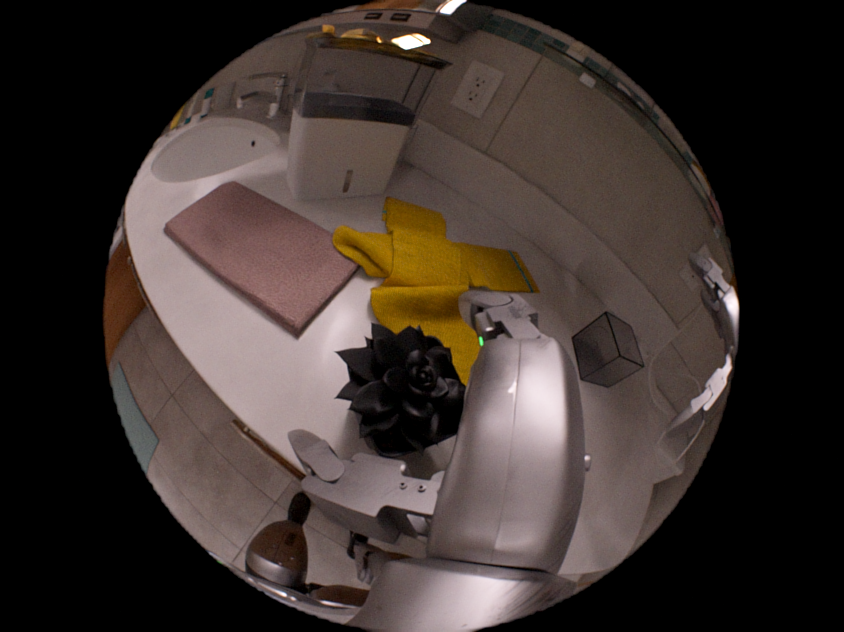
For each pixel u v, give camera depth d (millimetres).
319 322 250
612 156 342
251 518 630
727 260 251
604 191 393
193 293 208
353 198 382
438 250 330
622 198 380
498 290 375
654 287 439
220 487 643
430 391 159
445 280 326
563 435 54
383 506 71
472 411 71
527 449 55
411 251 309
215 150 513
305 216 324
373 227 358
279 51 399
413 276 296
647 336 489
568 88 297
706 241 294
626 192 368
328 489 79
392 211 377
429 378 155
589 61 219
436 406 161
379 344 156
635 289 449
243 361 200
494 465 56
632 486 264
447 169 498
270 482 747
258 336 218
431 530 52
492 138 437
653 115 218
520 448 56
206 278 223
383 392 153
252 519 630
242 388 188
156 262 201
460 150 460
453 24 245
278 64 443
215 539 475
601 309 490
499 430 62
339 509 75
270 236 273
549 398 63
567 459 50
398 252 297
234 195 285
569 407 60
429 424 152
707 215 257
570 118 339
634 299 463
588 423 302
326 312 259
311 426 195
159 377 728
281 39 350
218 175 311
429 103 435
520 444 56
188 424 710
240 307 224
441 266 326
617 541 198
